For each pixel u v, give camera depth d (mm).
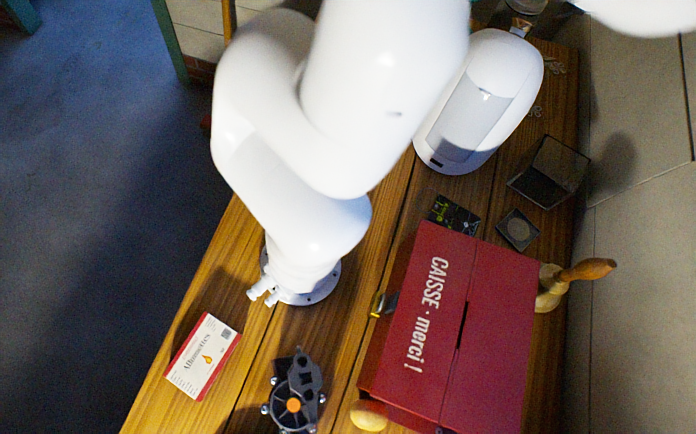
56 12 2262
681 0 128
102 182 1717
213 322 564
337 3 195
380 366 435
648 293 433
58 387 1342
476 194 648
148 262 1541
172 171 1718
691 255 402
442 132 655
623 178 533
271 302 567
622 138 562
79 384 1344
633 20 144
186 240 1572
